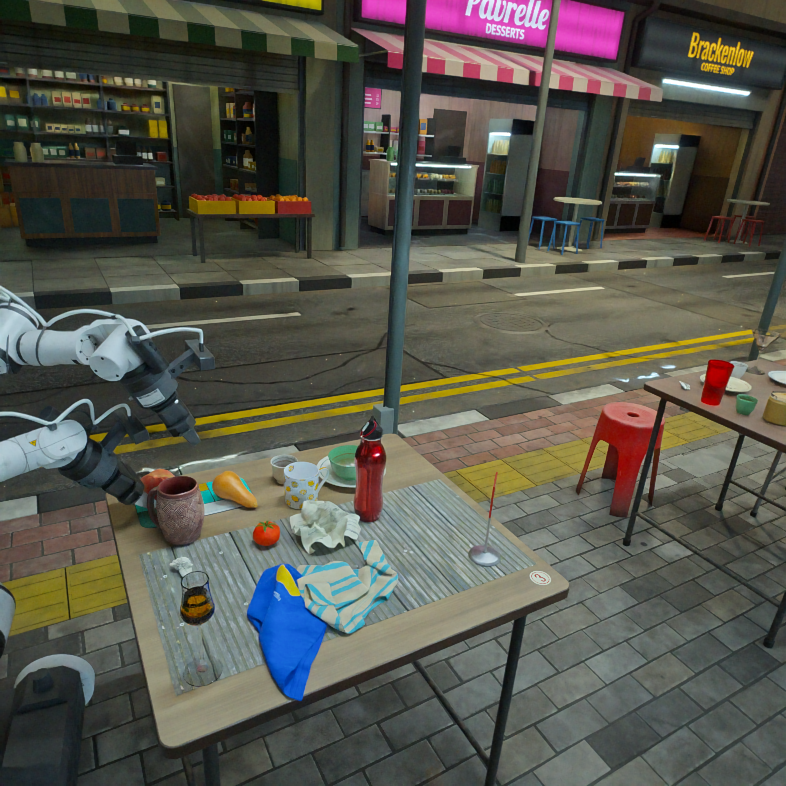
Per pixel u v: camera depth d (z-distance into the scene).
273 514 1.384
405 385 4.141
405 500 1.468
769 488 3.138
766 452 3.531
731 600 2.323
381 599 1.147
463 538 1.341
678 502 2.960
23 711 1.504
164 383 1.193
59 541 2.411
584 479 3.109
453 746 1.693
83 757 1.602
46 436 1.081
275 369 4.267
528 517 2.762
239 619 1.081
